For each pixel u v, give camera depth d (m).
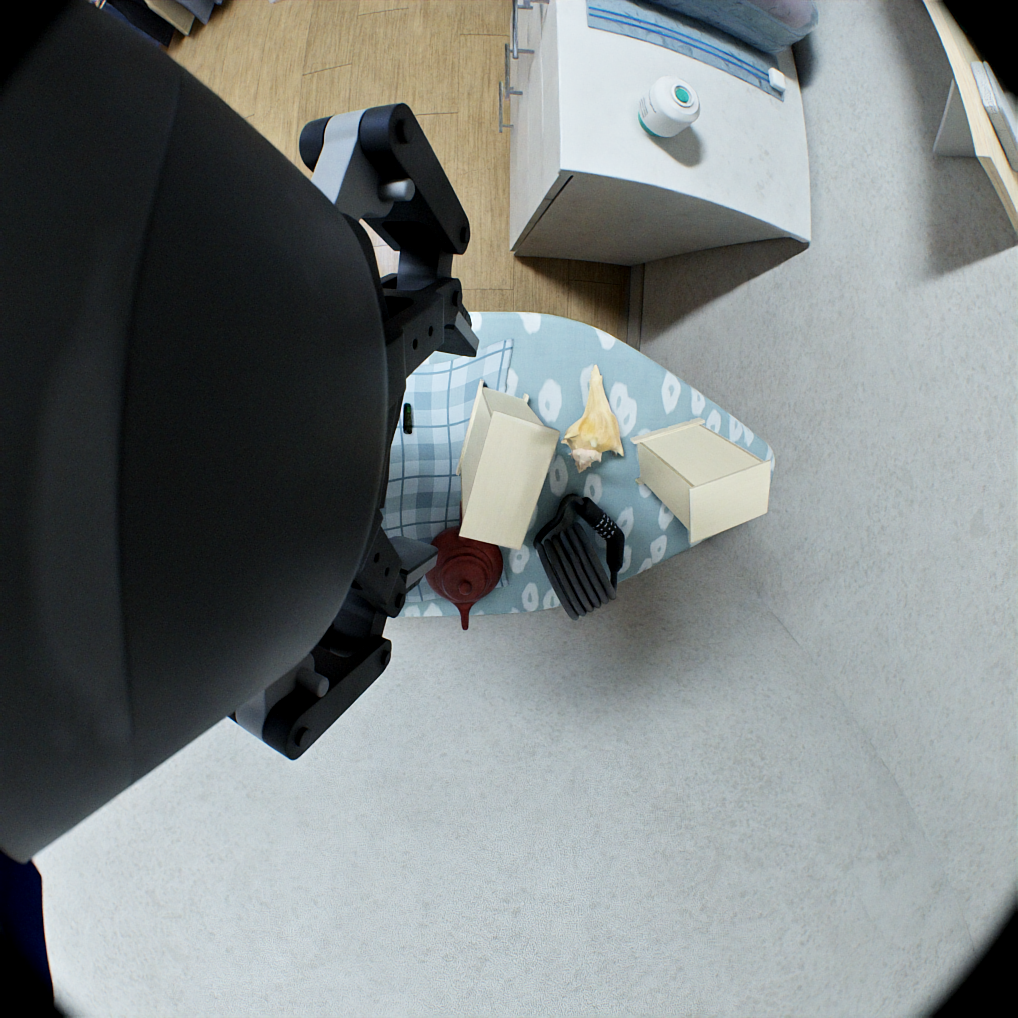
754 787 0.332
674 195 0.405
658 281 0.989
